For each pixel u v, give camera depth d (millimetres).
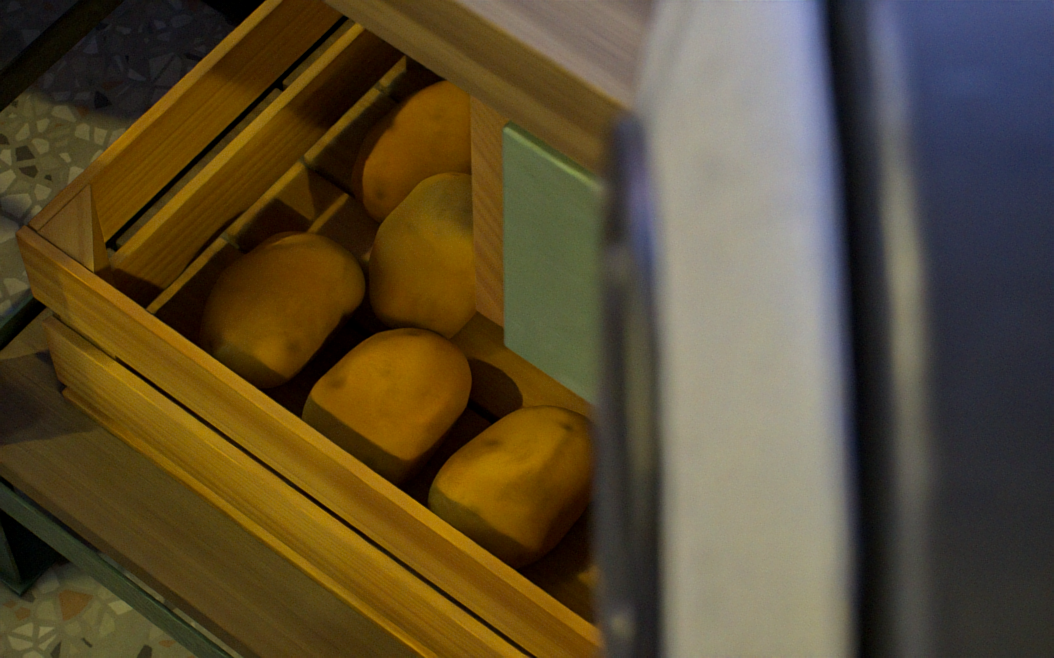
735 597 106
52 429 1306
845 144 112
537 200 670
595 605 1248
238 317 1274
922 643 99
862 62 107
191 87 1230
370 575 1202
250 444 1181
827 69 118
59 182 1570
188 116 1243
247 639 1247
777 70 110
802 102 108
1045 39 105
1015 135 103
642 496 114
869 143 105
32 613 1424
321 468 1143
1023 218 101
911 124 103
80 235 1188
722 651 107
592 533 1268
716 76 114
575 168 649
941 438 99
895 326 101
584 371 723
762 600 104
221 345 1275
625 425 117
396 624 1227
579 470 1236
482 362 1317
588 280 683
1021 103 104
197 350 1154
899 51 105
